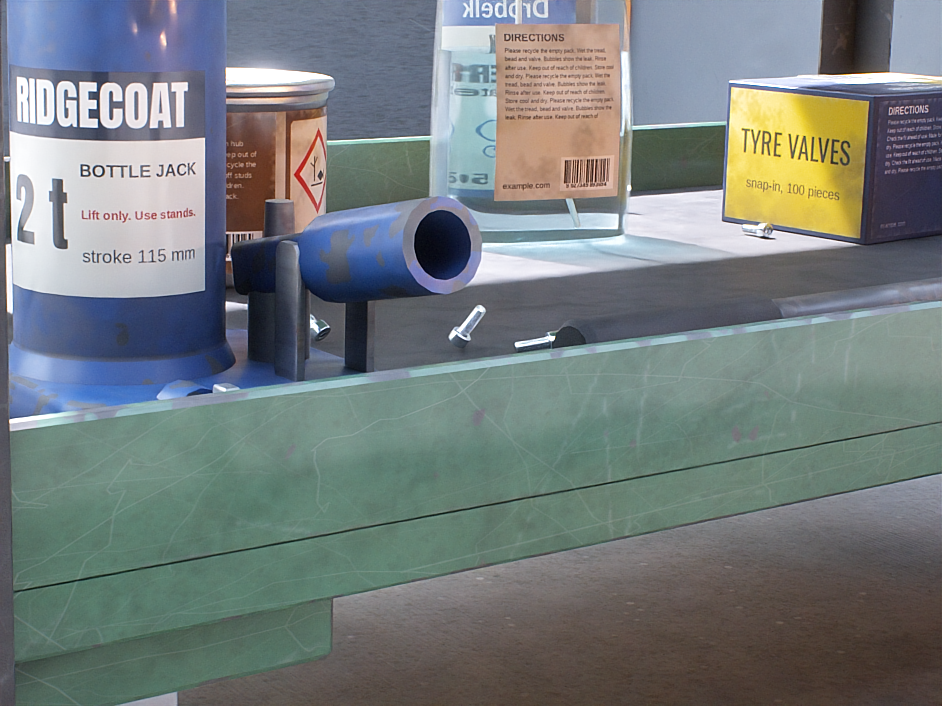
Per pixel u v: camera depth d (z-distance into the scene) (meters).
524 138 0.909
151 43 0.547
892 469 0.619
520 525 0.534
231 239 0.799
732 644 0.887
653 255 0.912
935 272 0.887
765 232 0.969
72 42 0.545
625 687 0.834
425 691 0.823
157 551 0.469
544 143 0.914
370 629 0.893
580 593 0.949
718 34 2.587
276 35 2.478
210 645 0.490
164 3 0.547
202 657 0.489
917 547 1.034
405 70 2.585
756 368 0.576
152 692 0.482
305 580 0.496
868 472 0.612
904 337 0.611
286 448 0.485
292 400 0.484
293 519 0.490
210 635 0.489
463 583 0.959
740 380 0.573
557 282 0.837
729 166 1.014
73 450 0.451
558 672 0.848
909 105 0.961
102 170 0.551
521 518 0.533
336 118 2.545
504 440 0.525
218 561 0.480
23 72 0.555
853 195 0.959
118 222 0.554
